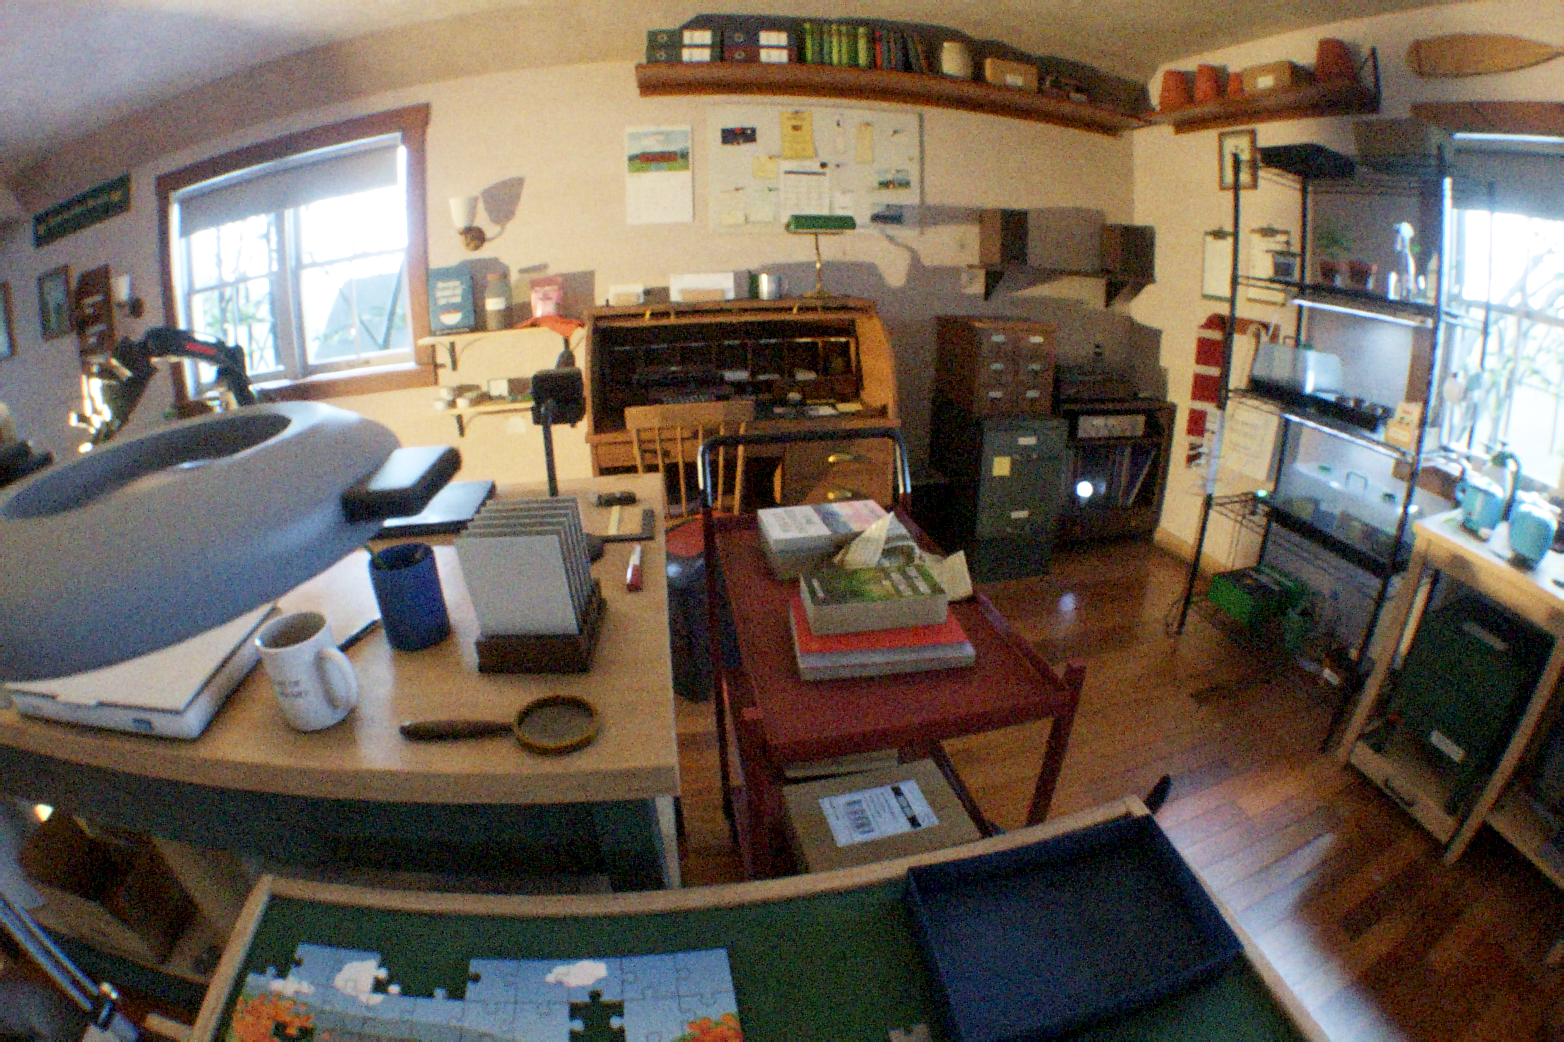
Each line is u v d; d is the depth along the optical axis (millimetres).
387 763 500
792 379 2674
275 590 110
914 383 3087
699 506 2425
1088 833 536
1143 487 3106
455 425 2777
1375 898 982
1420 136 1042
